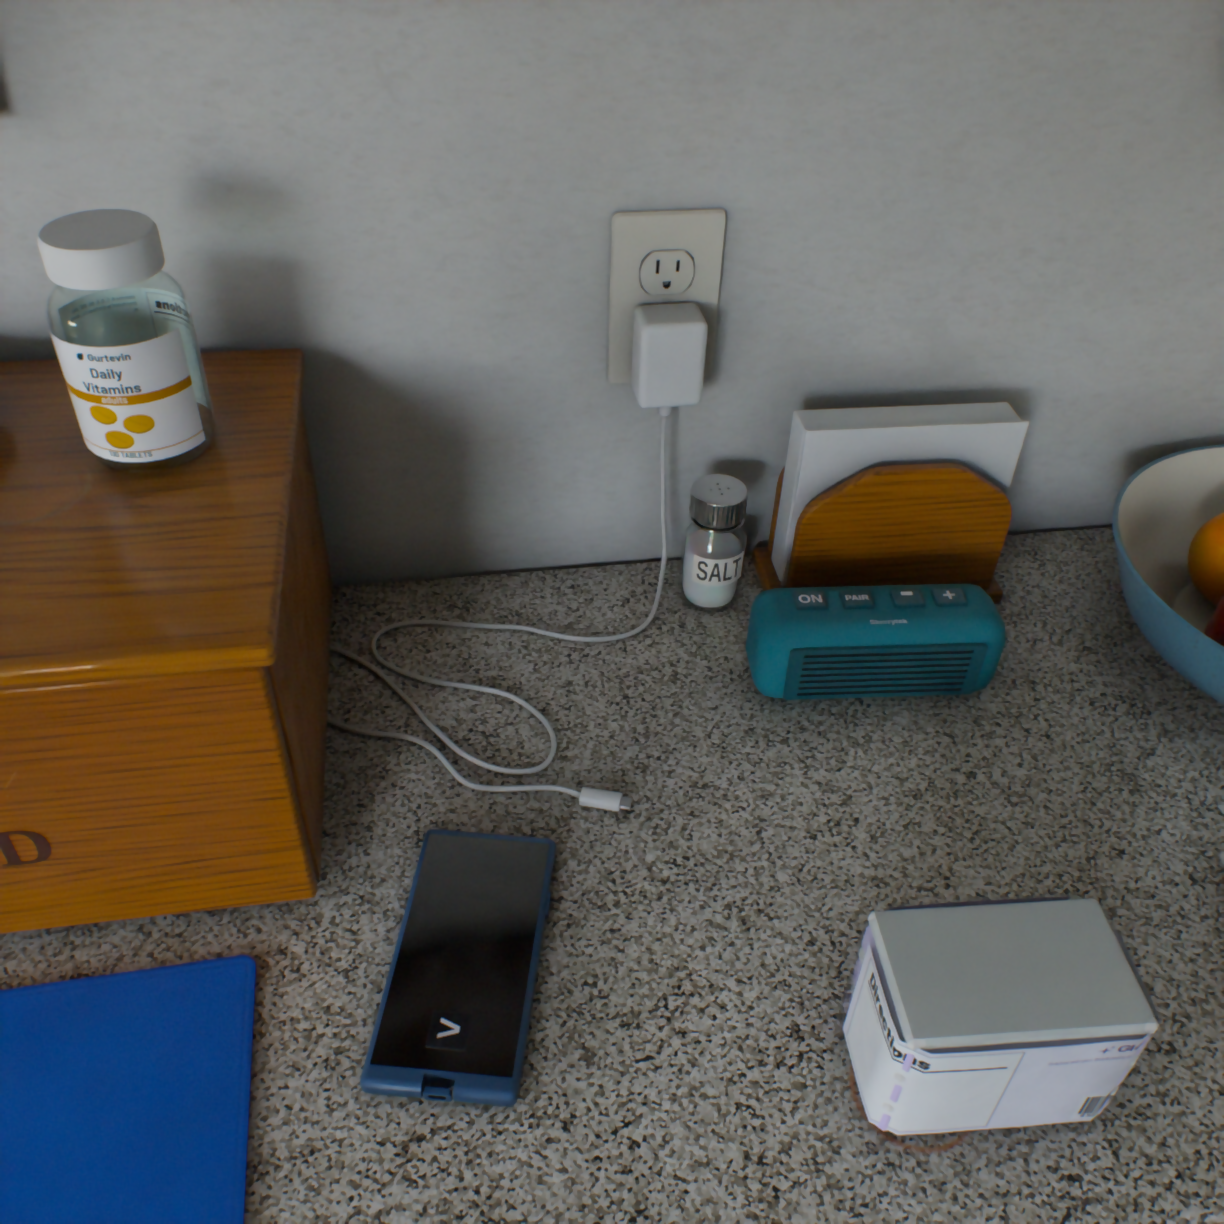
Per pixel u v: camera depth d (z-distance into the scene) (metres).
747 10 0.615
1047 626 0.800
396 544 0.805
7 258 0.636
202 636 0.483
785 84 0.643
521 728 0.710
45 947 0.582
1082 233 0.734
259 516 0.551
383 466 0.762
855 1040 0.532
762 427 0.791
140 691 0.488
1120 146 0.699
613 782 0.678
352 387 0.721
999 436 0.745
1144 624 0.739
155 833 0.546
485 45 0.605
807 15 0.621
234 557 0.526
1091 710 0.737
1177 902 0.624
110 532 0.537
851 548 0.770
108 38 0.575
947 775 0.690
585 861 0.633
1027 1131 0.523
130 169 0.616
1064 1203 0.499
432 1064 0.528
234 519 0.548
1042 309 0.765
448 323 0.703
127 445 0.558
